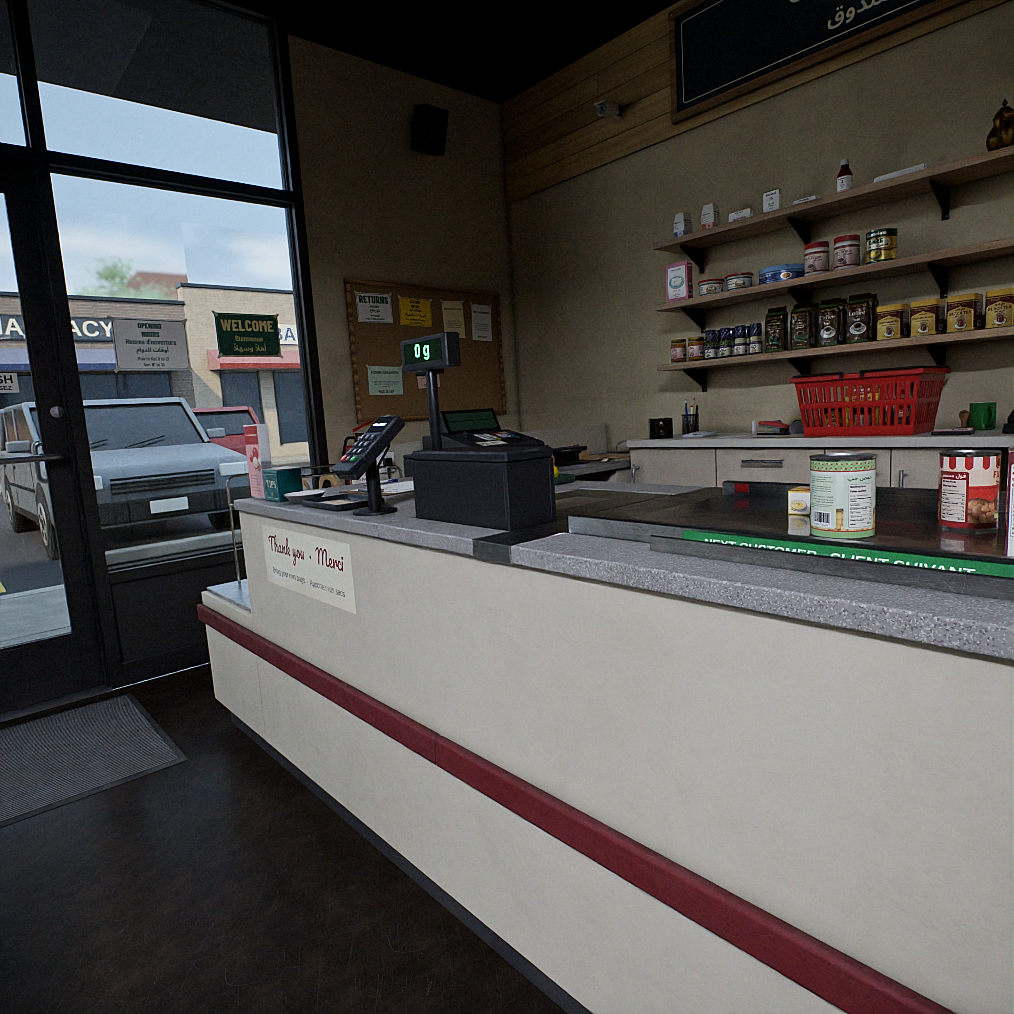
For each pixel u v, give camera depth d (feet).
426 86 11.971
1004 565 2.120
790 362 9.031
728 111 9.682
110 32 11.088
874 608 2.105
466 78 12.537
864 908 2.303
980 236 7.697
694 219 10.386
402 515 4.683
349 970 4.268
